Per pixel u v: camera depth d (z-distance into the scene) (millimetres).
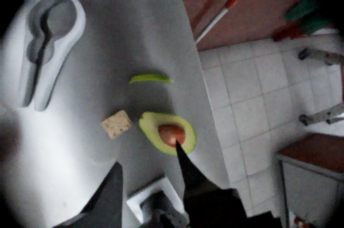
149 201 293
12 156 266
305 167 1135
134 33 302
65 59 279
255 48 1348
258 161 1415
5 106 259
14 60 258
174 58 321
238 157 1367
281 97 1433
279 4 681
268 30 1118
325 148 1214
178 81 325
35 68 262
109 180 151
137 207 309
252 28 987
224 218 76
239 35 1086
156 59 314
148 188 311
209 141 347
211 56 1267
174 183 335
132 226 321
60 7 270
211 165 351
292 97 1462
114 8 291
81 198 298
